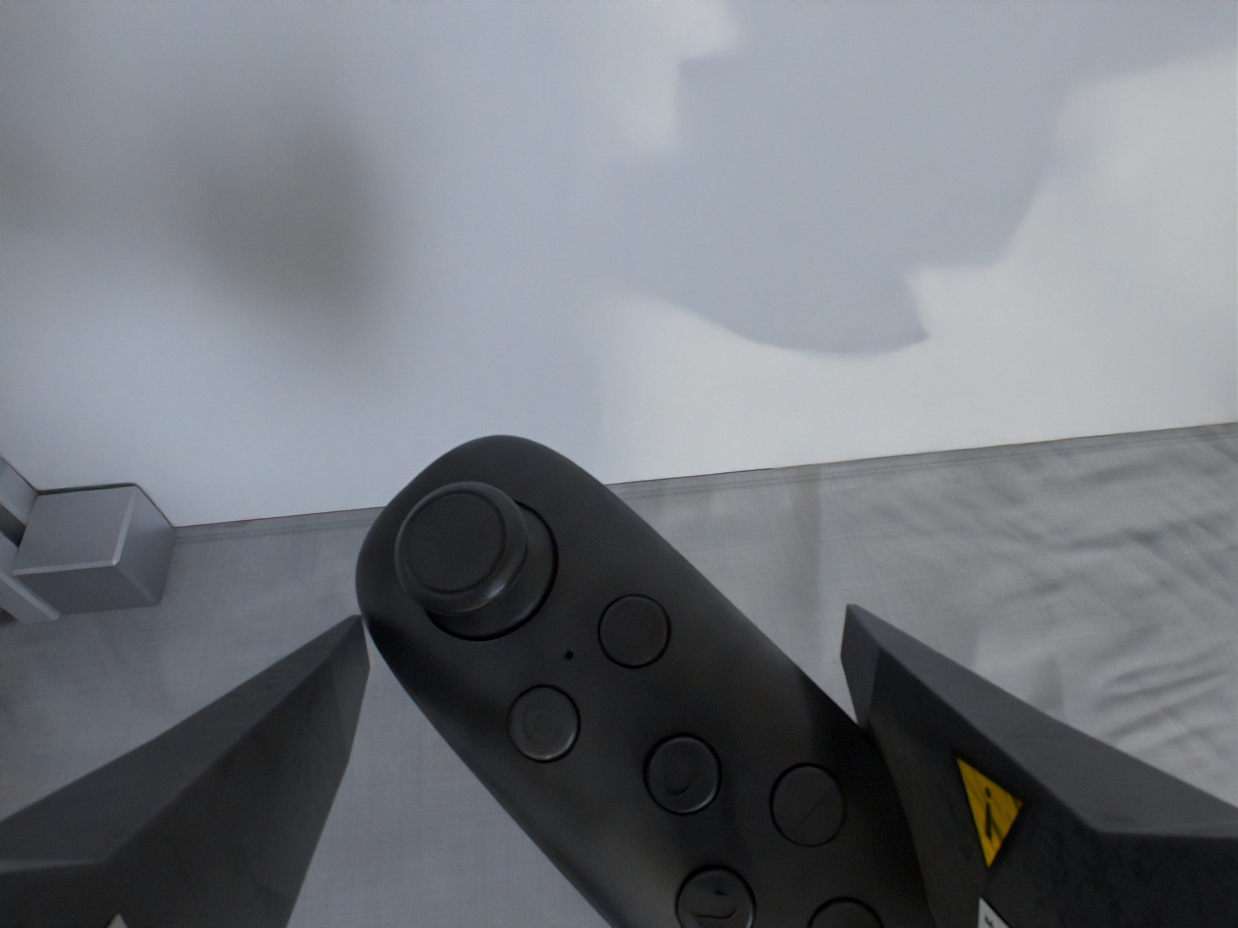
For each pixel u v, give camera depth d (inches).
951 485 13.89
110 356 9.99
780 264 10.25
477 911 9.90
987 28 8.00
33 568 11.08
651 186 9.06
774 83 8.22
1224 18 8.18
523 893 10.03
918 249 10.34
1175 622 12.37
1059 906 2.95
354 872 10.14
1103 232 10.49
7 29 6.78
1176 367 13.16
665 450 13.19
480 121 8.15
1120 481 13.99
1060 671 11.88
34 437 10.98
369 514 13.38
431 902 9.95
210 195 8.40
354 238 9.09
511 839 10.41
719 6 7.51
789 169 9.10
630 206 9.24
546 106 8.11
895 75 8.31
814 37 7.87
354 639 4.63
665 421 12.57
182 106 7.58
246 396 10.91
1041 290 11.25
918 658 4.12
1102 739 11.27
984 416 13.59
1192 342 12.67
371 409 11.46
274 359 10.43
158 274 9.11
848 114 8.62
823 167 9.14
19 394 10.29
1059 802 2.93
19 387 10.19
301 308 9.80
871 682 4.43
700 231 9.66
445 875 10.14
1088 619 12.39
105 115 7.54
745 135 8.68
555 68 7.80
